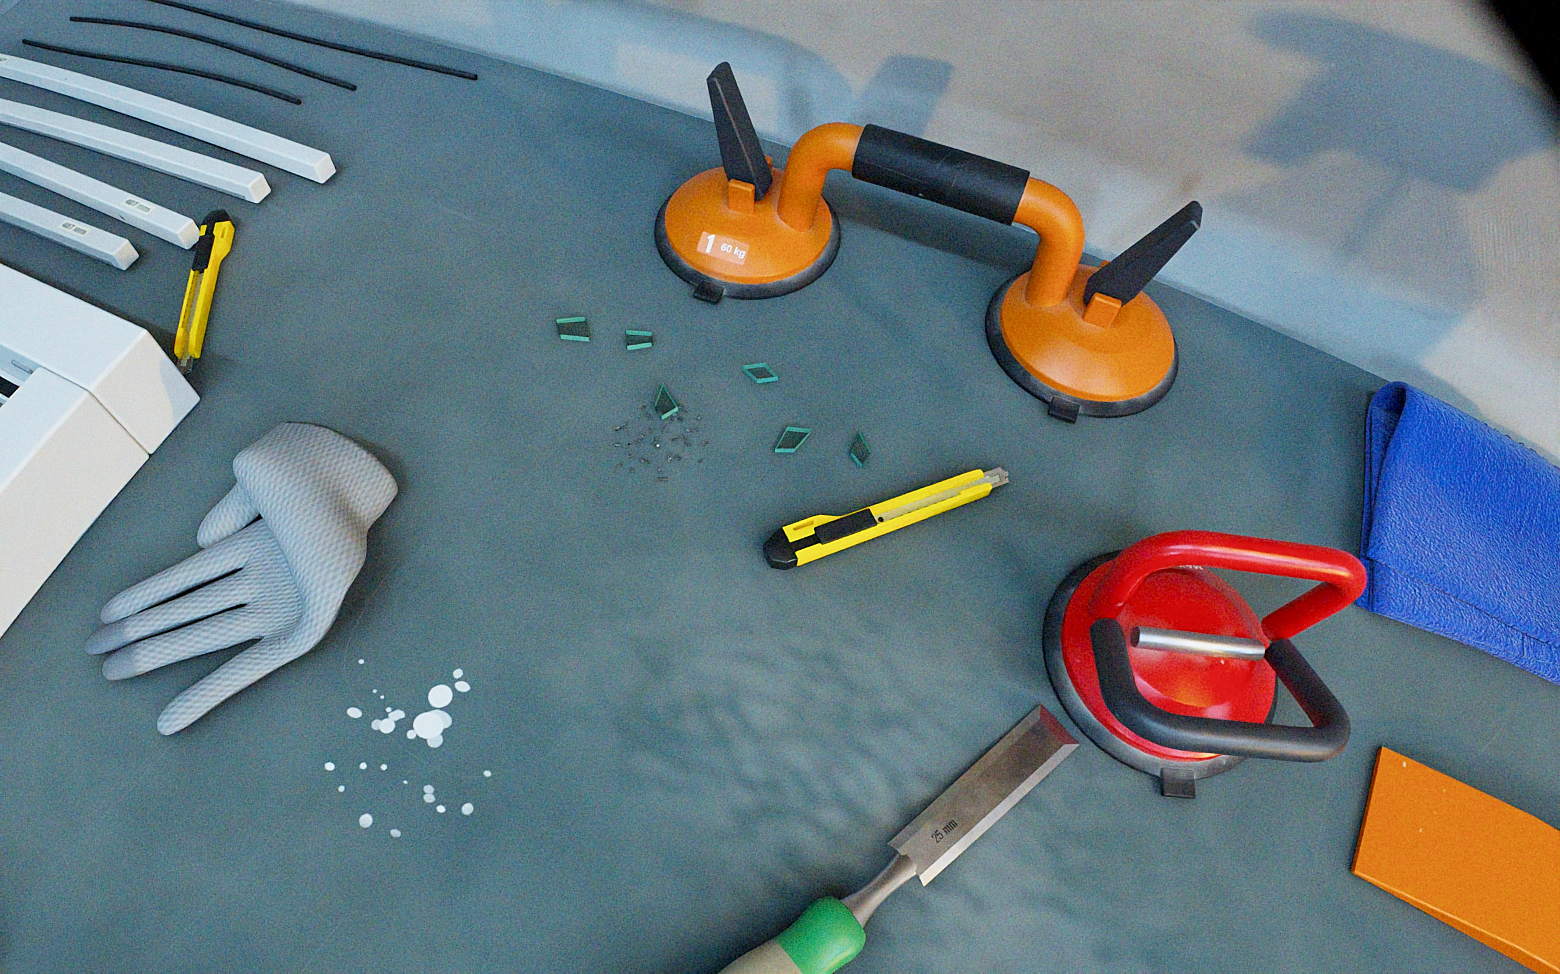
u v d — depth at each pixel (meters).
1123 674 0.336
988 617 0.406
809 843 0.358
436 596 0.407
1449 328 0.450
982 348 0.482
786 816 0.363
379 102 0.581
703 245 0.489
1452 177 0.383
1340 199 0.427
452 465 0.441
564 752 0.374
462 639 0.397
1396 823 0.357
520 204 0.530
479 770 0.370
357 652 0.394
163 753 0.370
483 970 0.334
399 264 0.506
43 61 0.629
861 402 0.463
